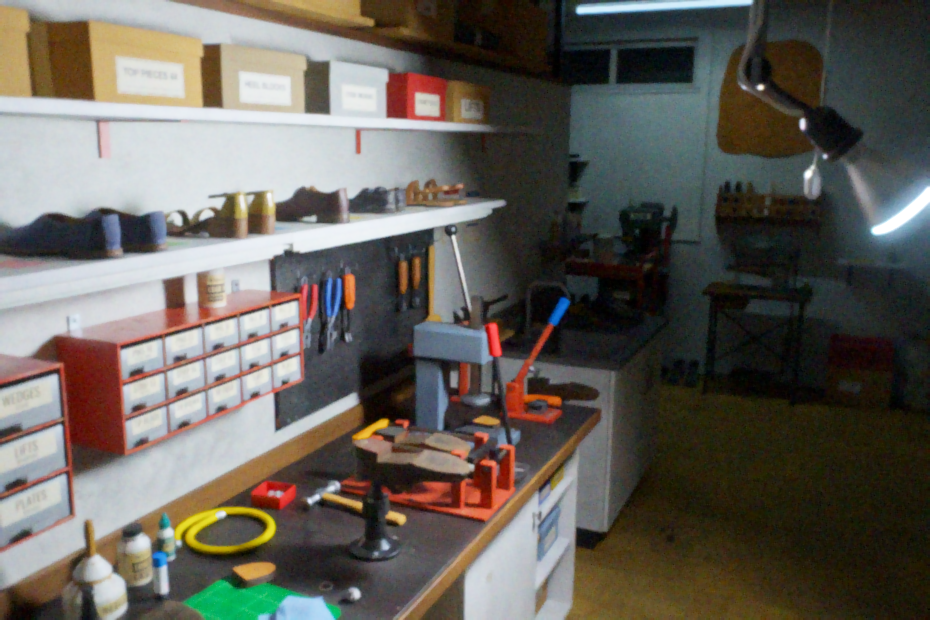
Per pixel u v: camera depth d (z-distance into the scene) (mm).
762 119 6157
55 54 1426
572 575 3108
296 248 1890
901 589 3497
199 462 2104
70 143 1669
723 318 6536
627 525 4044
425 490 2234
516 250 4014
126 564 1750
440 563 1874
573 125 6757
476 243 3566
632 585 3498
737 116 6226
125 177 1804
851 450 5076
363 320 2727
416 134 2984
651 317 4545
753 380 6511
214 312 1899
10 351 1592
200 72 1721
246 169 2161
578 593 3430
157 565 1697
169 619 1134
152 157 1868
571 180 6845
